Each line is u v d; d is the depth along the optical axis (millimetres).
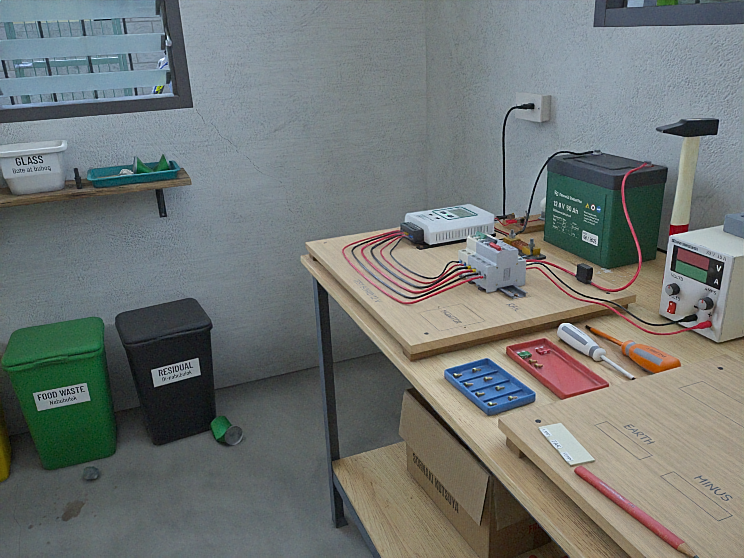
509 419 802
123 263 2200
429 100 2393
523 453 783
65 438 2032
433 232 1410
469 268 1211
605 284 1190
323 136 2314
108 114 2033
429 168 2492
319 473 1990
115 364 2306
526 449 755
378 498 1581
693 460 714
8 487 1990
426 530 1474
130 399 2371
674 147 1381
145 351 2012
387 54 2303
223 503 1882
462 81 2150
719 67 1247
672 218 1219
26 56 1994
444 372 963
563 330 1046
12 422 2238
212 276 2332
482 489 1298
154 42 2074
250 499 1893
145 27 6690
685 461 713
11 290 2096
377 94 2338
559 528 675
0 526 1832
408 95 2383
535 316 1075
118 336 2277
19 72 6409
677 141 1371
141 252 2211
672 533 606
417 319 1083
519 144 1909
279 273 2426
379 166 2433
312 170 2341
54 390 1959
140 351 2004
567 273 1249
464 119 2181
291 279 2452
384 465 1698
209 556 1694
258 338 2482
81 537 1778
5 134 1946
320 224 2422
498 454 794
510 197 2002
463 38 2097
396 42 2300
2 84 1942
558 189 1460
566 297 1142
